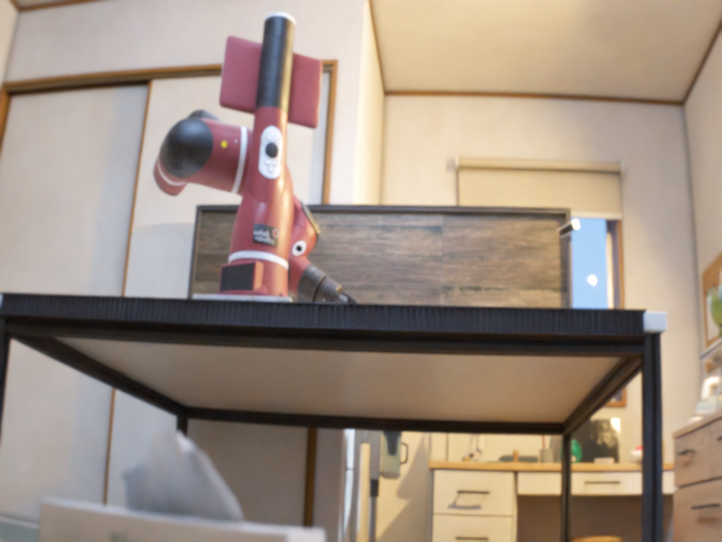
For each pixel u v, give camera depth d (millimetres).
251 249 1597
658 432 1366
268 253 1606
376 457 2879
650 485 1345
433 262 2842
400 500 3608
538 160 3865
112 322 1529
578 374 1819
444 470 3080
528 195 3865
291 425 2716
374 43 3619
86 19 3353
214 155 1687
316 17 3202
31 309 1540
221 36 3234
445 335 1446
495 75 3889
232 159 1704
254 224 1611
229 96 1726
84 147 3246
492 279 2800
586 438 3463
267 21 1766
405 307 1442
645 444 1365
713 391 3388
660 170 3851
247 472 2793
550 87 3947
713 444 2264
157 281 3011
